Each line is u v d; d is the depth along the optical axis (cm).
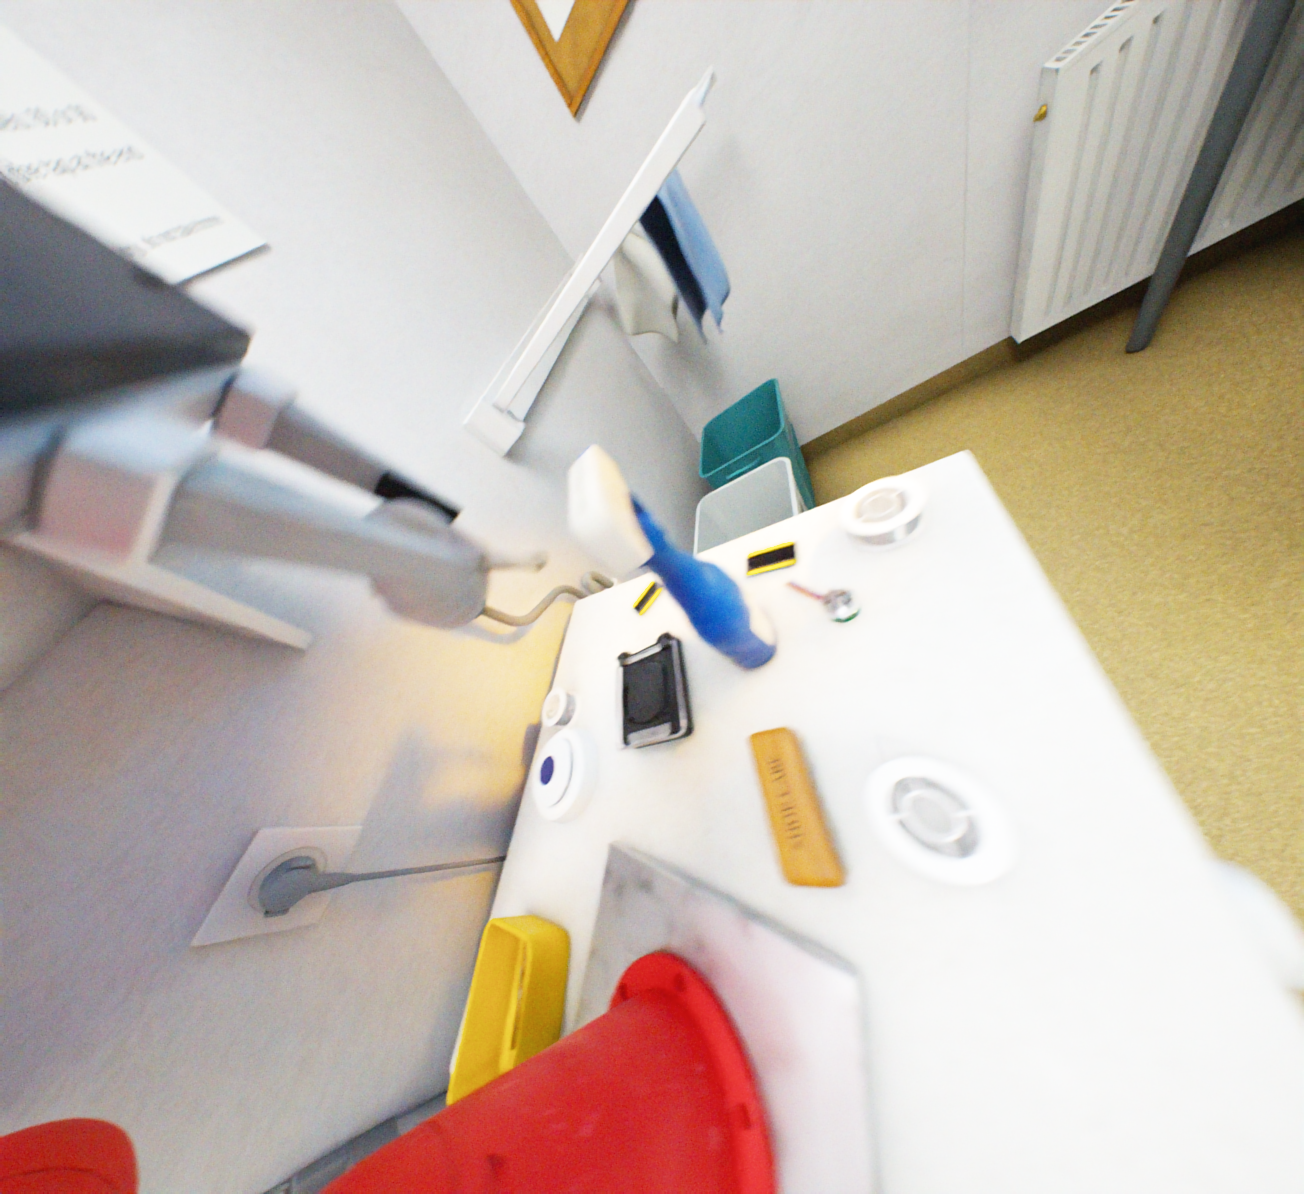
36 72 29.3
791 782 19.9
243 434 10.5
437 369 53.6
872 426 126.7
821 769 22.0
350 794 34.5
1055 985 13.3
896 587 23.9
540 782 36.8
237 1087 25.9
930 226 81.2
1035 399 93.9
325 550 8.5
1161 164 65.1
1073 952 13.3
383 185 53.6
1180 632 60.6
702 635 23.7
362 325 46.1
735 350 110.4
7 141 27.4
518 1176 10.9
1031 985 13.6
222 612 26.0
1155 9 52.7
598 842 32.1
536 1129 12.1
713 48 64.9
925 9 59.1
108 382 6.5
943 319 96.4
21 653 22.0
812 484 136.6
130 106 33.6
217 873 27.4
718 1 60.9
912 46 62.2
